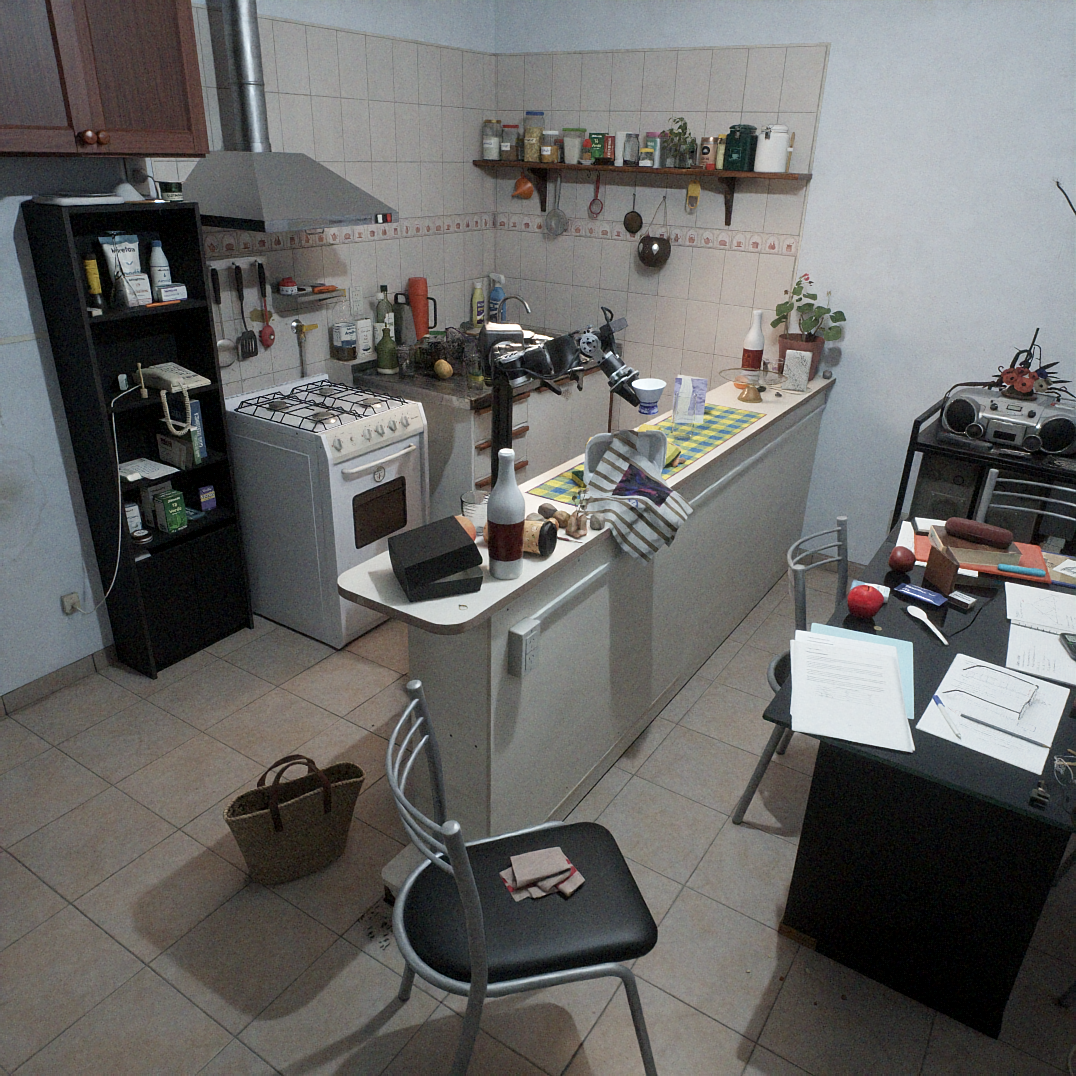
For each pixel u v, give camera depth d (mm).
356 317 3657
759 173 3337
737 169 3407
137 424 2921
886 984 1968
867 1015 1905
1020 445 3030
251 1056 1781
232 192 2707
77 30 2145
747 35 3357
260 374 3308
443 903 1583
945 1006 1900
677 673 2934
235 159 2786
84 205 2440
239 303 3147
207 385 2882
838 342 3563
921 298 3335
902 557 2216
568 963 1490
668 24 3505
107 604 2995
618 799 2514
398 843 2333
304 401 3138
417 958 1497
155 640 2962
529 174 4082
